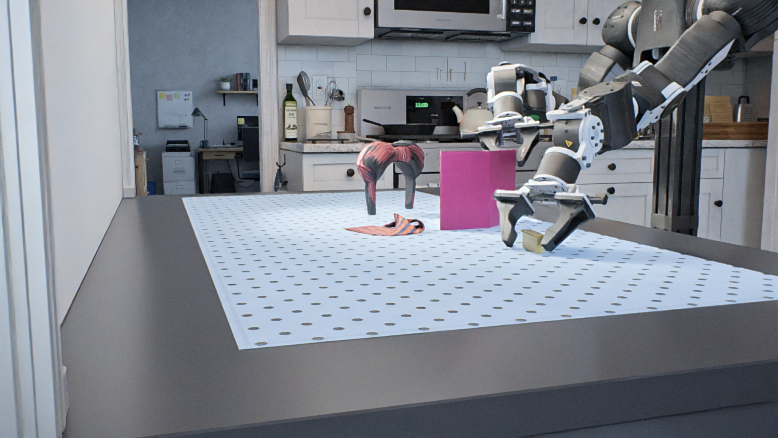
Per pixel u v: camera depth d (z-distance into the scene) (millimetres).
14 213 370
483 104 3637
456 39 3487
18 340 378
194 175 8809
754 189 3528
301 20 3076
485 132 1308
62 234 661
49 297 375
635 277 813
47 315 375
